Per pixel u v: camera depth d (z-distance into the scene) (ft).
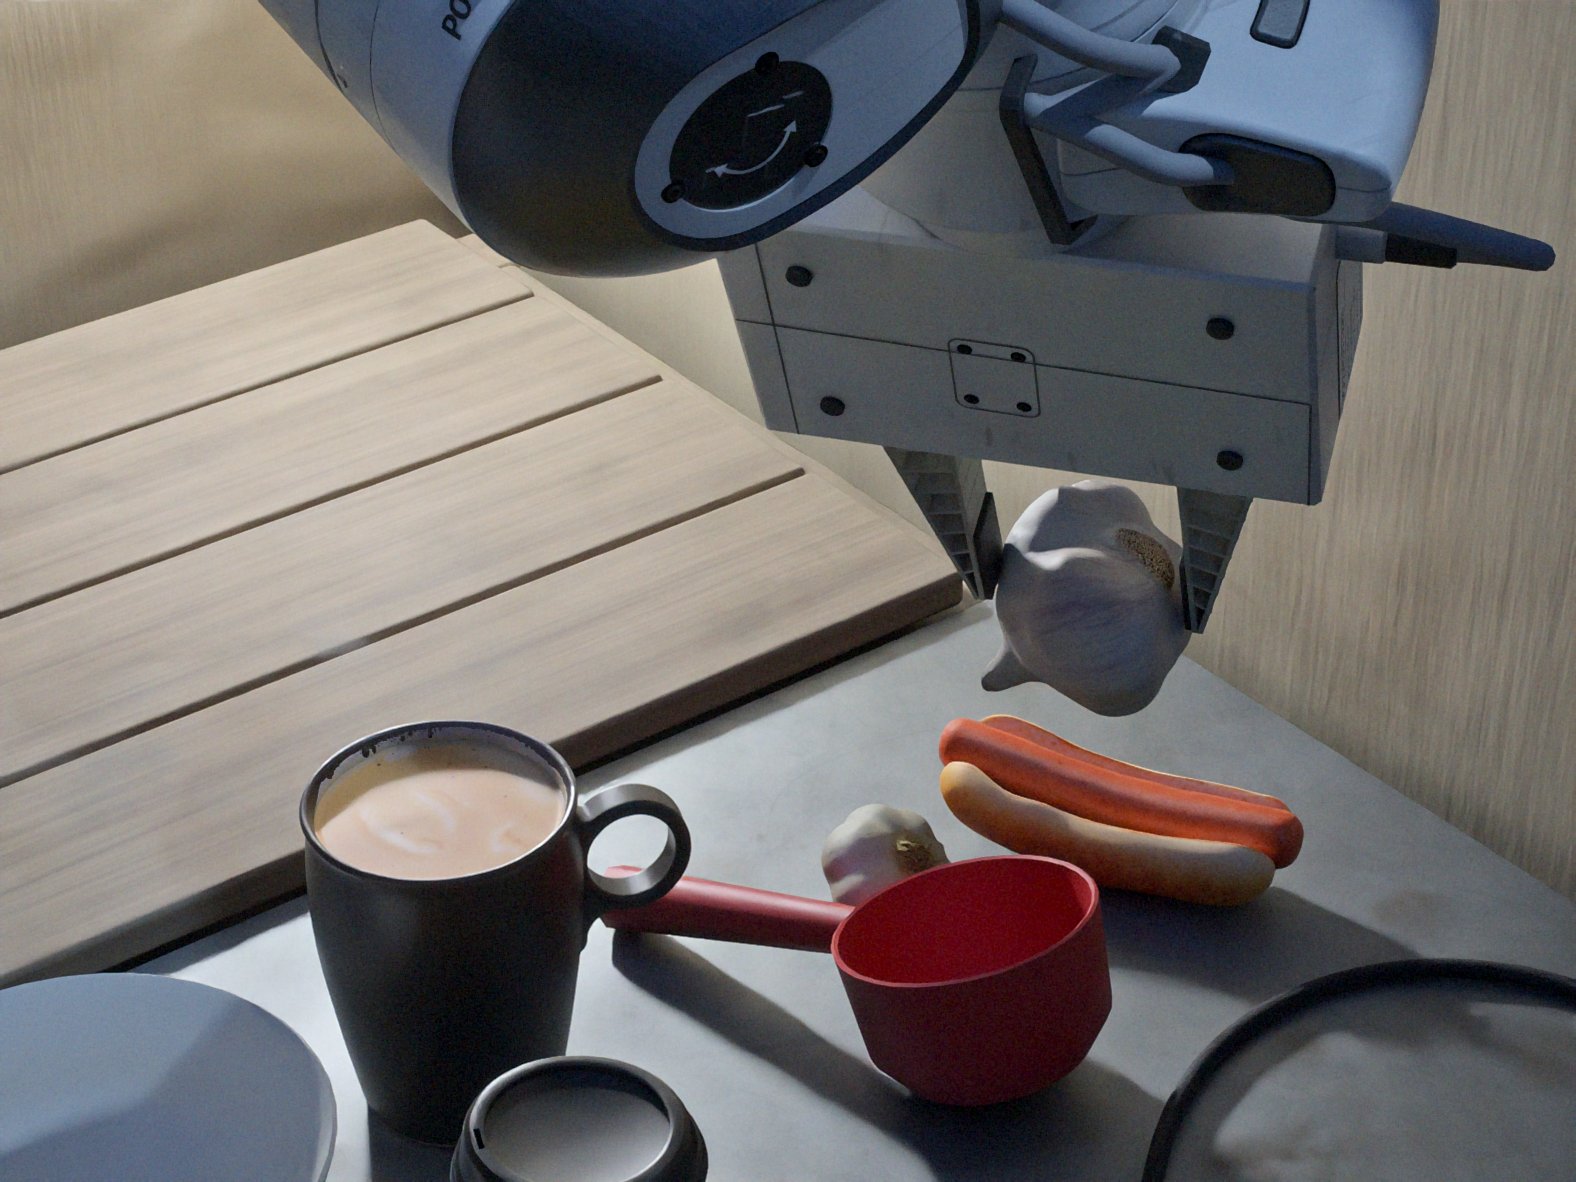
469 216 1.786
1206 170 2.016
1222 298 2.179
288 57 4.746
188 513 4.060
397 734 3.076
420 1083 3.021
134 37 4.569
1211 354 2.240
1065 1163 3.064
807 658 3.812
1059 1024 3.022
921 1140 3.094
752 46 1.710
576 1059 2.671
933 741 3.679
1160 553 2.707
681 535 4.001
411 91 1.749
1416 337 3.409
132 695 3.702
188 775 3.562
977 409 2.385
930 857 3.332
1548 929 3.367
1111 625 2.640
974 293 2.256
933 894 3.234
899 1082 3.090
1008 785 3.446
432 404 4.304
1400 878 3.446
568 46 1.687
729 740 3.685
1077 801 3.415
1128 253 2.185
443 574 3.926
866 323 2.327
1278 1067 3.181
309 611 3.856
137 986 3.013
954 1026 3.000
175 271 4.787
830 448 4.459
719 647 3.778
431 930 2.896
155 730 3.640
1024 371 2.324
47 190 4.590
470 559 3.956
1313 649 3.730
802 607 3.852
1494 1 3.154
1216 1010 3.258
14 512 4.067
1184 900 3.372
